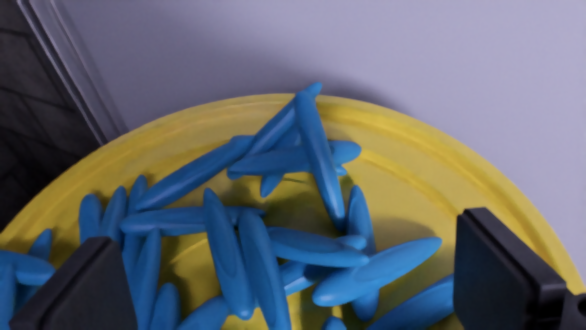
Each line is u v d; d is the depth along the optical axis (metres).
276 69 0.451
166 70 0.532
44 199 0.267
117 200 0.254
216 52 0.471
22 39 0.881
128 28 0.506
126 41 0.525
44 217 0.268
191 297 0.227
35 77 0.978
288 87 0.462
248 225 0.221
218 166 0.253
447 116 0.399
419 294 0.201
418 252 0.214
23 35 0.867
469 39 0.336
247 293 0.202
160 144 0.300
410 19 0.346
